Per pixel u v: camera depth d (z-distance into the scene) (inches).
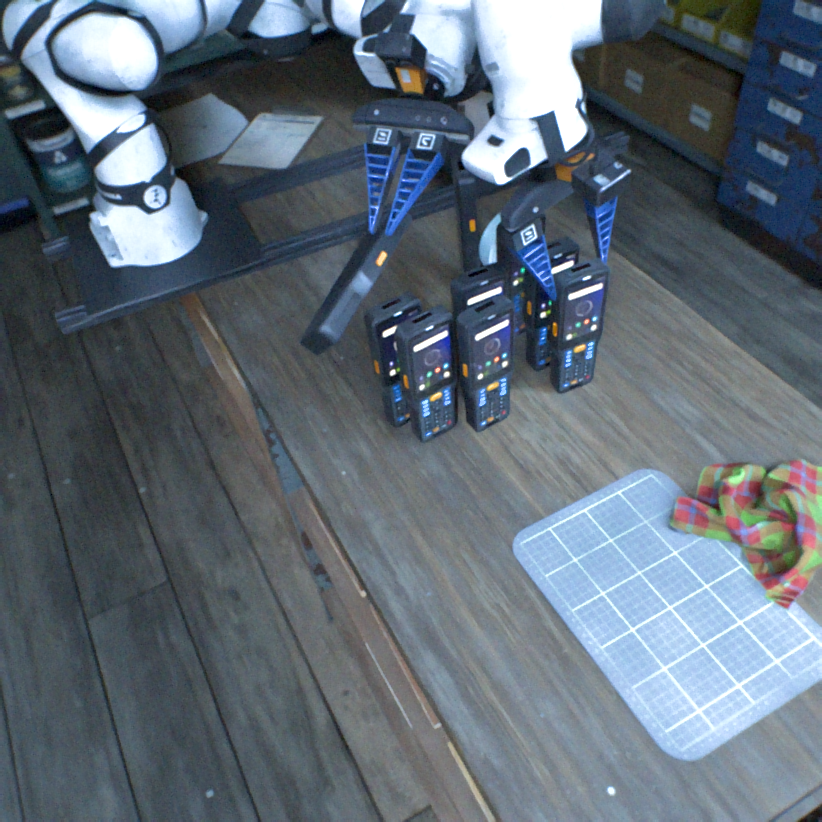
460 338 35.85
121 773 65.97
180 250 50.87
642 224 111.67
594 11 29.66
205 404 95.07
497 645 32.48
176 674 71.60
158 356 101.84
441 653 32.47
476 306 35.29
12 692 71.84
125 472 88.80
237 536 81.43
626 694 30.51
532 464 38.74
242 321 48.30
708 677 30.67
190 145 64.11
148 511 84.71
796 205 94.95
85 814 63.98
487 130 31.78
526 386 42.38
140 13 40.77
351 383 43.76
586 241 50.62
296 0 47.42
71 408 96.68
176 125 66.73
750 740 29.04
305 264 51.70
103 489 87.38
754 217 99.92
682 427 39.46
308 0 45.99
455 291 36.84
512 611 33.46
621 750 29.22
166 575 78.96
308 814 62.45
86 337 105.80
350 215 55.13
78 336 106.09
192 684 70.80
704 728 29.38
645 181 118.96
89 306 48.35
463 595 34.19
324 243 52.27
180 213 50.30
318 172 58.35
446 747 45.14
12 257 120.54
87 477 88.80
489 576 34.71
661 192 116.61
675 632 32.05
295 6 48.51
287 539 80.62
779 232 98.95
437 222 53.59
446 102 40.86
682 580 33.60
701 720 29.58
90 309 48.13
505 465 38.85
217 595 76.86
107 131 44.77
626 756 29.06
